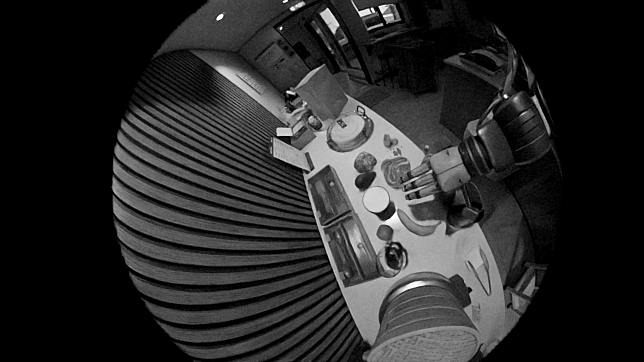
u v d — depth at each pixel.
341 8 0.684
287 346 0.133
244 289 0.179
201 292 0.095
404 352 0.075
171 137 0.145
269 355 0.086
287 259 0.346
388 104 1.739
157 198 0.088
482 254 0.202
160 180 0.103
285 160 0.612
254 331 0.119
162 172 0.115
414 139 1.340
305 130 0.823
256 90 0.825
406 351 0.075
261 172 0.484
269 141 0.600
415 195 0.193
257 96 0.813
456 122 0.909
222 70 0.454
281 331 0.160
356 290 0.405
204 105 0.282
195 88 0.237
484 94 0.385
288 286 0.280
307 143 0.899
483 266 0.192
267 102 0.950
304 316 0.239
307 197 0.717
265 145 0.597
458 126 0.914
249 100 0.658
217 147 0.308
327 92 0.686
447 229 0.323
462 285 0.183
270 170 0.550
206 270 0.140
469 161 0.101
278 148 0.630
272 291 0.232
